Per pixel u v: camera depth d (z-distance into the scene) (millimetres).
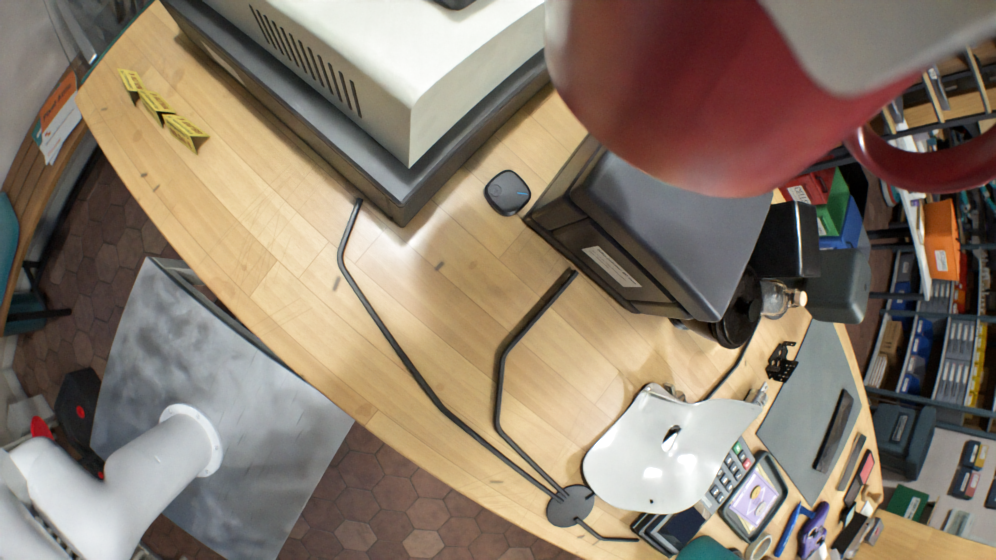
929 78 406
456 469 323
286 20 124
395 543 1242
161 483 286
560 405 343
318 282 294
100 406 384
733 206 236
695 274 228
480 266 323
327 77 161
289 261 288
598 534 355
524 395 335
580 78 66
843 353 468
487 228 324
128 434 400
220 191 270
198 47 246
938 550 284
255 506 456
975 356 930
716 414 331
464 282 321
